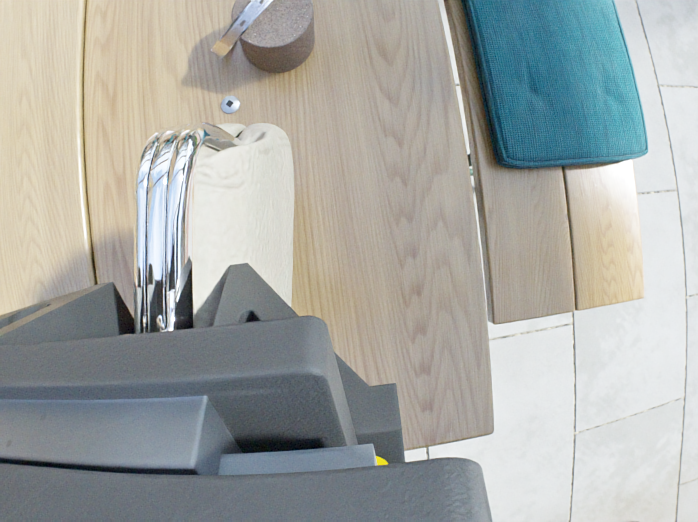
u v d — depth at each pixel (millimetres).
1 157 270
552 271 591
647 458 1103
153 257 90
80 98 273
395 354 284
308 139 277
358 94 277
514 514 1093
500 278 588
